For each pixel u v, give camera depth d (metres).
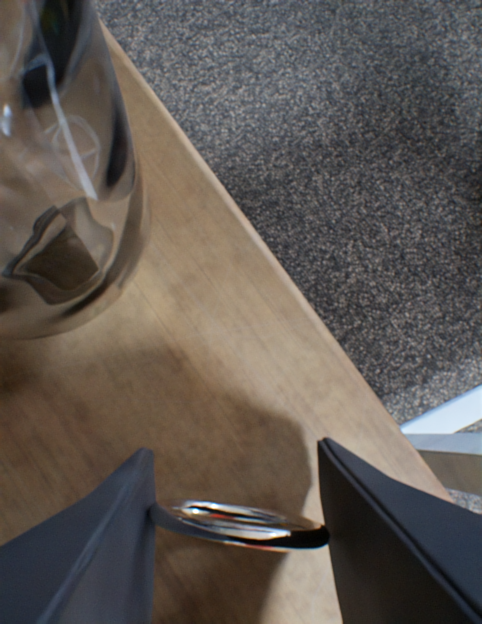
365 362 0.857
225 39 0.953
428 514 0.081
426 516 0.080
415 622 0.071
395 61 0.949
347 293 0.876
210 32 0.955
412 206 0.903
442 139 0.924
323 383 0.133
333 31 0.958
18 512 0.127
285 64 0.946
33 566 0.071
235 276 0.138
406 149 0.920
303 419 0.132
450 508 0.082
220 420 0.131
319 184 0.908
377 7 0.967
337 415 0.132
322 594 0.125
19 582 0.068
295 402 0.132
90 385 0.133
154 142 0.144
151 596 0.109
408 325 0.868
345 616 0.105
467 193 0.908
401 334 0.865
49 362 0.133
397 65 0.948
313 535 0.101
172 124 0.145
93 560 0.074
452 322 0.869
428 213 0.901
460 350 0.862
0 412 0.131
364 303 0.874
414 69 0.946
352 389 0.133
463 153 0.920
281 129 0.925
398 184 0.909
